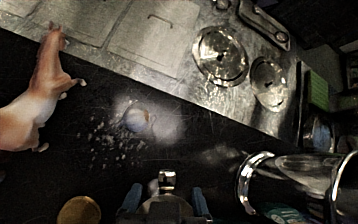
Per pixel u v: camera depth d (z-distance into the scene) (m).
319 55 2.602
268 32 0.753
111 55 0.494
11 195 0.246
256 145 0.444
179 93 0.551
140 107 0.310
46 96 0.197
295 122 0.822
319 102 0.859
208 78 0.592
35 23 0.420
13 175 0.250
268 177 0.317
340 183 0.302
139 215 0.133
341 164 0.202
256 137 0.447
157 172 0.344
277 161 0.334
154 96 0.368
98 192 0.297
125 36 0.510
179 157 0.365
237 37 0.685
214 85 0.602
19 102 0.178
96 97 0.325
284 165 0.303
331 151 0.782
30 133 0.185
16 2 0.408
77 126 0.304
